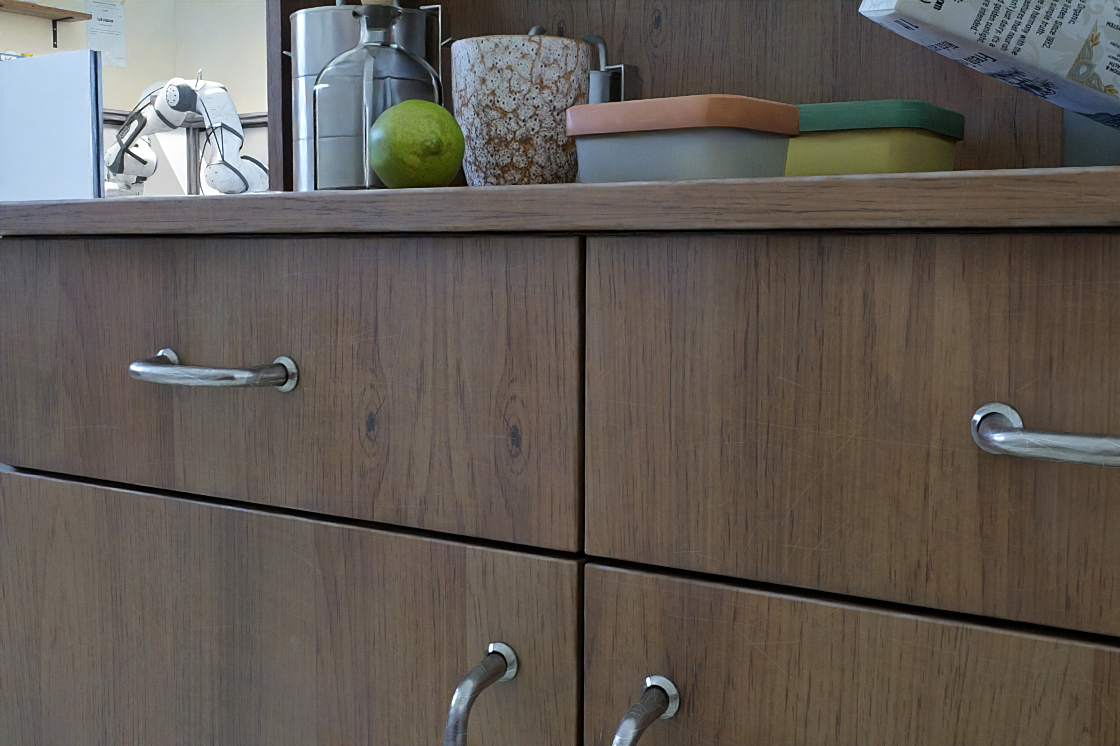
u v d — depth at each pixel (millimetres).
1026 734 533
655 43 1107
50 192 3803
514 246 658
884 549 561
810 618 582
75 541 875
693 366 606
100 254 840
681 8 1091
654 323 616
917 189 527
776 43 1046
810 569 581
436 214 666
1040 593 526
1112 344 504
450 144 761
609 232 650
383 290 709
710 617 610
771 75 1050
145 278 818
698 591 613
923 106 819
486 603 684
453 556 694
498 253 664
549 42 814
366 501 726
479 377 676
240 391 777
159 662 835
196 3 6284
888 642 563
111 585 857
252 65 6102
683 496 614
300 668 764
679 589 619
